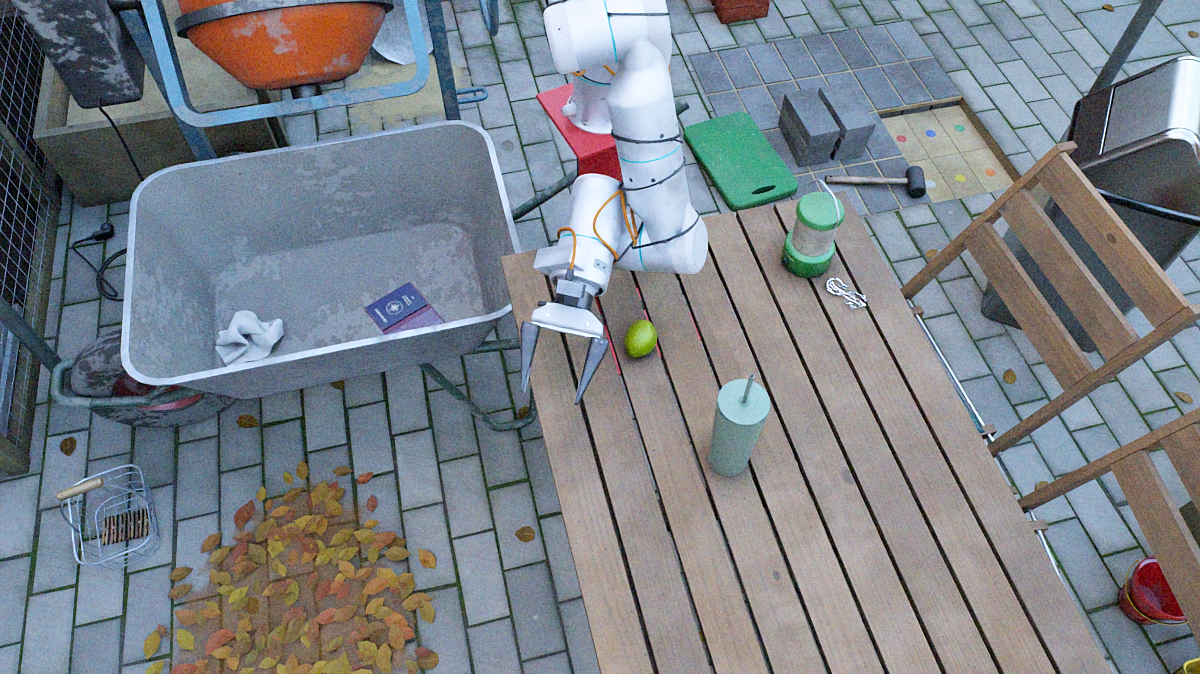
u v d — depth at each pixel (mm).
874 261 1750
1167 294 1564
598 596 1366
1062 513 2229
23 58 3155
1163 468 2305
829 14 3376
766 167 2859
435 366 2459
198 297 2090
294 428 2345
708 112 3066
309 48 1911
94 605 2075
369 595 2096
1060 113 3072
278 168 2113
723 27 3324
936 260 1979
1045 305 1760
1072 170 1725
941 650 1325
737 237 1781
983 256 1879
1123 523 2217
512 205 2803
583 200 1452
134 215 1971
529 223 2761
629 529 1428
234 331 2008
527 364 1412
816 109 2849
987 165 2985
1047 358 1745
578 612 2077
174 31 2938
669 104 1343
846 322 1665
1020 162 2933
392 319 2125
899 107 3087
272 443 2319
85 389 2097
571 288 1355
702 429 1533
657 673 1318
